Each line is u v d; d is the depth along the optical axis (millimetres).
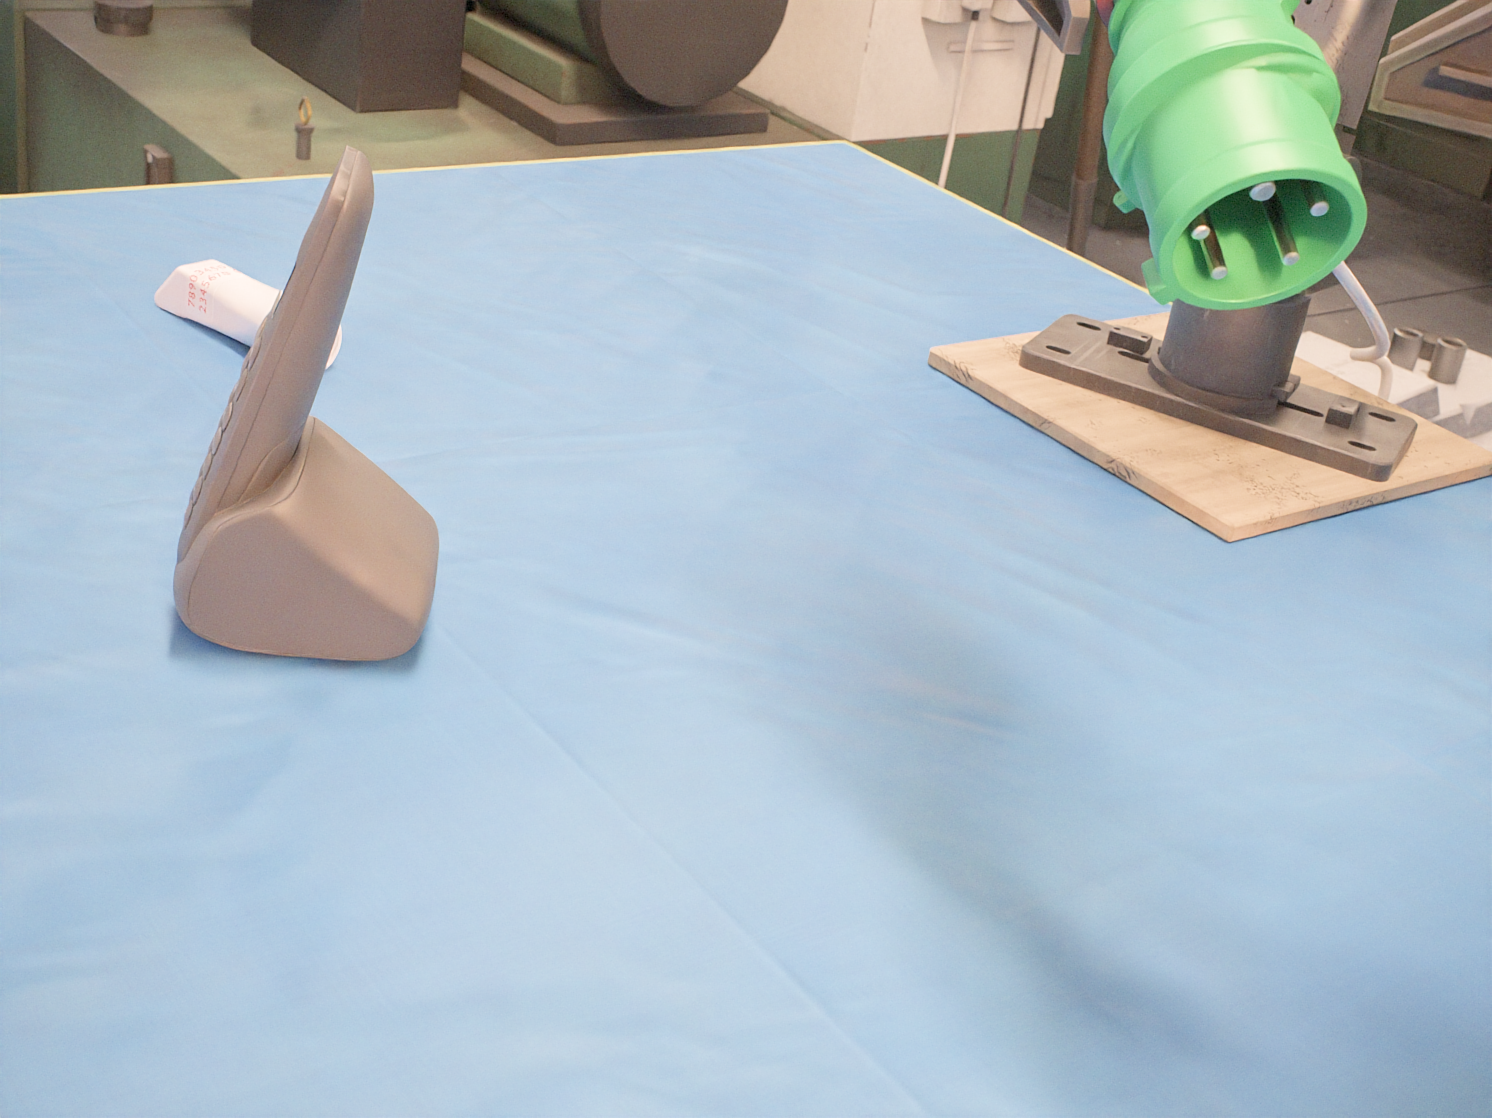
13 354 856
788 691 701
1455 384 2772
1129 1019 567
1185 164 459
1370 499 918
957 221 1229
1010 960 583
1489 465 972
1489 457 974
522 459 837
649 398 914
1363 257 4530
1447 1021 588
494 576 744
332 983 532
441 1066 510
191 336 901
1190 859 644
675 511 814
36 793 587
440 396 882
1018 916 603
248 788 604
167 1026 509
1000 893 612
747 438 890
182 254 990
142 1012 512
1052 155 4511
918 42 2516
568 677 688
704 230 1142
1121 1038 559
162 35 2508
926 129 2594
